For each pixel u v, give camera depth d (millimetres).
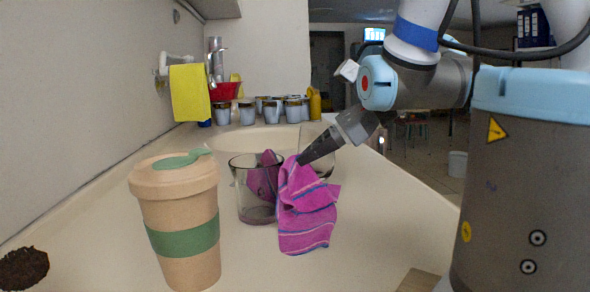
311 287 296
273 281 308
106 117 619
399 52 275
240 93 1851
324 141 412
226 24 1867
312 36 8963
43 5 374
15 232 311
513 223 109
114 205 507
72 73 480
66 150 460
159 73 982
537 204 99
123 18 695
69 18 455
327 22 6597
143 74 852
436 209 453
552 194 94
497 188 116
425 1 236
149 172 246
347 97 7097
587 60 147
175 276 277
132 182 248
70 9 455
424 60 269
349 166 703
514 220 108
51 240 366
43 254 216
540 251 99
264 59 1952
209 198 277
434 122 6538
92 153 552
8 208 304
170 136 1050
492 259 119
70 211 429
